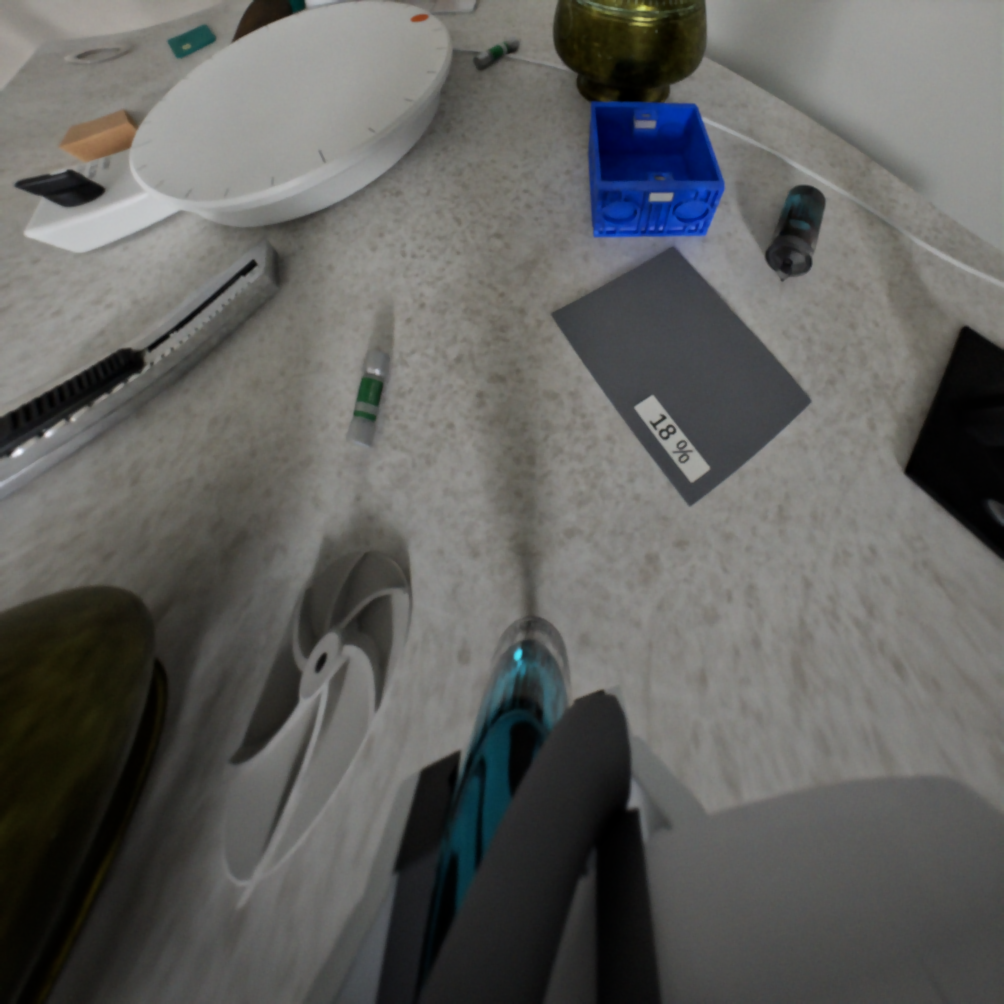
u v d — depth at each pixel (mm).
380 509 164
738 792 120
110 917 119
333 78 319
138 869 120
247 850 117
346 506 163
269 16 440
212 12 595
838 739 126
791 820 68
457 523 163
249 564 148
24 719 97
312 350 220
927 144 370
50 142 350
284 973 112
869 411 193
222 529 155
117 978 115
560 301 250
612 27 295
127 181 261
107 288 237
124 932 117
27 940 95
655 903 62
